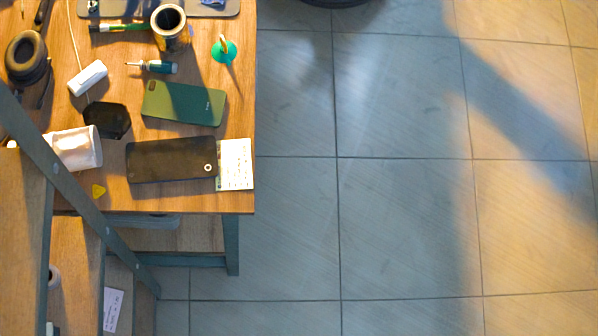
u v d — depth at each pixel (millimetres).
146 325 1605
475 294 1833
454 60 2056
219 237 1650
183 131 1113
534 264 1874
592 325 1832
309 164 1908
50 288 953
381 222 1875
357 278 1821
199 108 1119
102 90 1123
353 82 2000
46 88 1099
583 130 2025
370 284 1818
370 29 2061
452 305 1818
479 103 2017
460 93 2022
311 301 1792
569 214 1932
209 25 1179
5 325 640
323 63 2010
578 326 1828
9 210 678
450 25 2094
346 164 1919
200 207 1076
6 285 653
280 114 1947
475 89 2031
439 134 1973
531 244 1893
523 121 2013
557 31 2131
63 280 970
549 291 1853
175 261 1637
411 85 2014
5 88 553
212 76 1148
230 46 1164
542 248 1892
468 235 1885
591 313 1843
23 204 681
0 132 1065
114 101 1119
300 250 1830
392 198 1899
